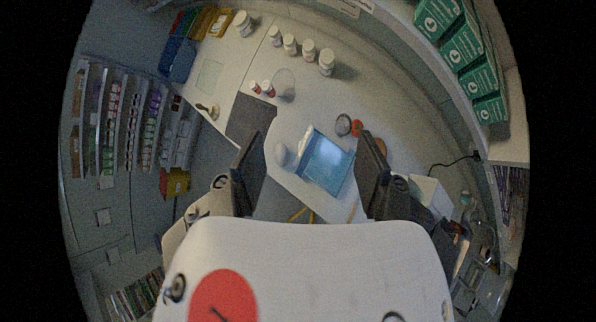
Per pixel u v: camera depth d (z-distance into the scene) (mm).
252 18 626
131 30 363
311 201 596
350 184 558
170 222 1974
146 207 1322
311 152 585
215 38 687
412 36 132
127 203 922
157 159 1332
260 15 615
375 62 491
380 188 64
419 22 109
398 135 501
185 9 755
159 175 1497
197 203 65
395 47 361
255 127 627
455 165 407
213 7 626
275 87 611
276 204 1583
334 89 557
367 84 523
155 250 1625
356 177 100
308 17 508
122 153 720
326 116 569
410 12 122
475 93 72
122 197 821
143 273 1269
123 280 696
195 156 1849
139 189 1137
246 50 638
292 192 612
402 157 501
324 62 469
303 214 1522
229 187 64
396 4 128
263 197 1614
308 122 586
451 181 419
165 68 716
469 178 333
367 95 526
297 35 578
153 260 1575
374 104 521
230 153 1692
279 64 603
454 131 337
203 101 710
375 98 519
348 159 538
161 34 760
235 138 649
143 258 1291
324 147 557
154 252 1598
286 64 596
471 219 339
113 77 350
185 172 1827
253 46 629
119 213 767
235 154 1676
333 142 535
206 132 1780
